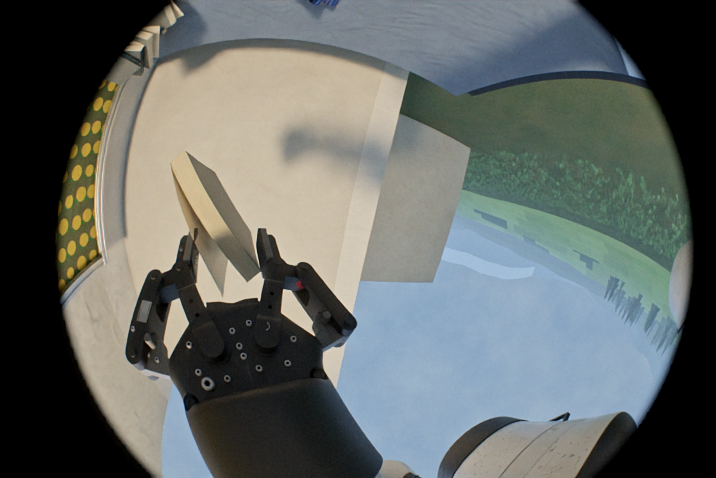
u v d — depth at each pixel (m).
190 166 0.083
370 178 0.754
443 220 3.205
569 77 0.153
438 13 0.170
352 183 0.738
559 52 0.109
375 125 0.681
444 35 0.236
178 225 0.527
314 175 0.678
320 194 0.711
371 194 0.779
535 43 0.131
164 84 0.253
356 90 0.603
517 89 0.937
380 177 0.766
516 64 0.229
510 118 1.435
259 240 0.135
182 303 0.061
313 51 0.478
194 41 0.143
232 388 0.053
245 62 0.402
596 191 1.633
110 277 0.267
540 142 1.555
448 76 0.403
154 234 0.478
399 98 0.664
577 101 0.588
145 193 0.405
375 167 0.744
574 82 0.449
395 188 2.726
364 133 0.680
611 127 0.478
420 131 2.531
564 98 0.671
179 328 0.636
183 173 0.081
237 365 0.062
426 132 2.564
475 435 0.094
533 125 1.316
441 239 3.329
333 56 0.513
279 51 0.432
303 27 0.249
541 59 0.164
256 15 0.157
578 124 0.810
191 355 0.051
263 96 0.498
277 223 0.691
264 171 0.608
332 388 0.067
